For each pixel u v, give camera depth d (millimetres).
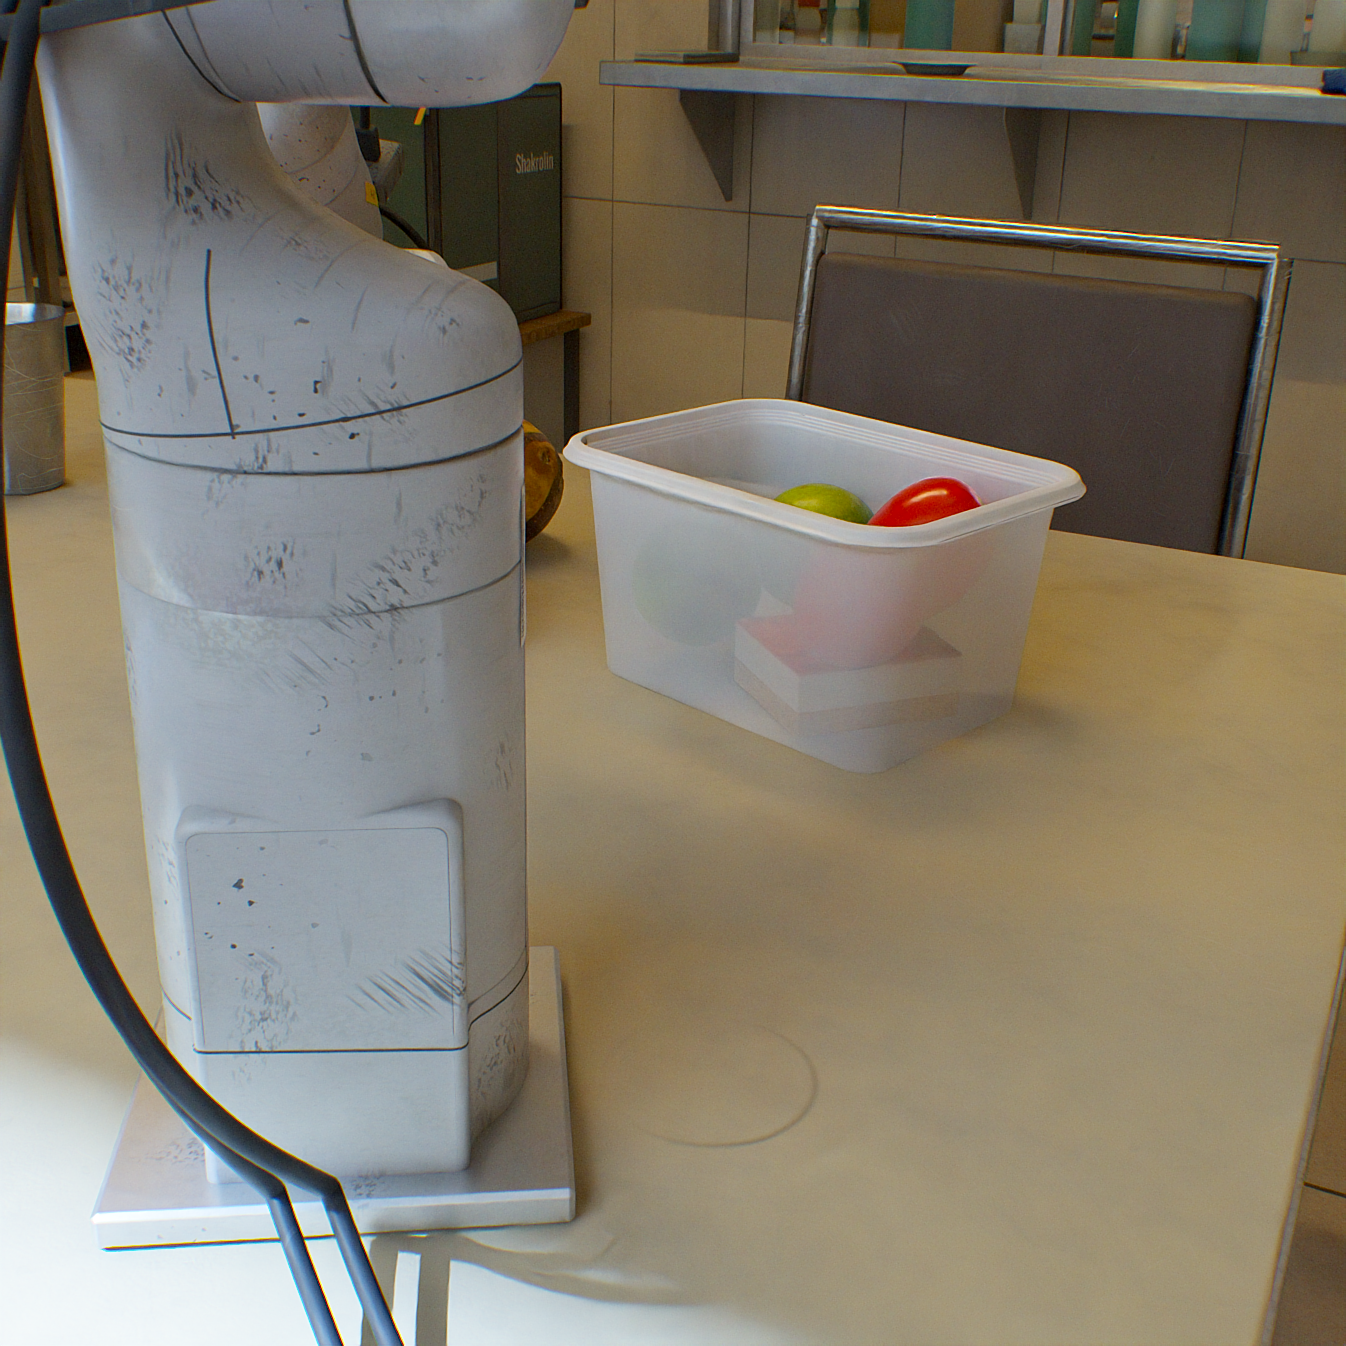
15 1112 427
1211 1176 417
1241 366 1193
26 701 258
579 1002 481
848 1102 441
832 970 501
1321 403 2848
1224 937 526
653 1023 472
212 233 322
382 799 359
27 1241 383
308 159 696
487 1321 364
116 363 328
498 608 368
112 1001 277
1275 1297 380
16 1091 435
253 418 323
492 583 364
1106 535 1254
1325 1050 472
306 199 366
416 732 357
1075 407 1249
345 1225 362
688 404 3376
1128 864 569
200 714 351
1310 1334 1385
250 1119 382
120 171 310
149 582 347
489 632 366
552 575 837
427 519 342
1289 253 2792
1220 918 537
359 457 330
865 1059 459
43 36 300
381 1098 384
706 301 3284
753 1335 362
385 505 336
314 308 323
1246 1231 398
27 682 689
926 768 636
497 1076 409
